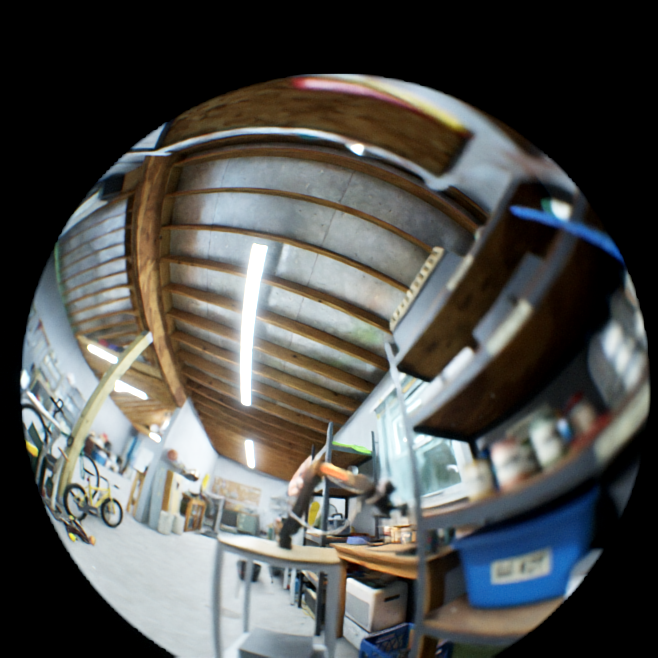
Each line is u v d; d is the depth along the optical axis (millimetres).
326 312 1753
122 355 1185
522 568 113
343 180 834
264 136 397
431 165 229
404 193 838
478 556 239
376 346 1940
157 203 590
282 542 582
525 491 184
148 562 523
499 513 215
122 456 4675
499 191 321
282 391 2726
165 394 3280
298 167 750
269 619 540
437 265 656
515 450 265
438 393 523
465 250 1042
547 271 173
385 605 466
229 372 2557
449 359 826
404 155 222
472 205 649
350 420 2569
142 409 5618
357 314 1539
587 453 83
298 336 2007
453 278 530
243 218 1100
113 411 4177
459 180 194
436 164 220
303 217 1109
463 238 972
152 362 4223
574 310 203
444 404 569
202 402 3226
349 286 1529
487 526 378
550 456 179
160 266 1241
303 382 2450
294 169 764
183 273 1496
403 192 833
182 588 487
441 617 156
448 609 184
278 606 784
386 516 634
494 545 220
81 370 2096
